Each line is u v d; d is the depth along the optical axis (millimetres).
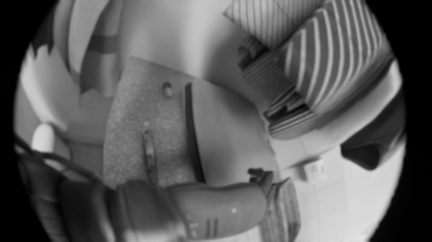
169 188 70
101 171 654
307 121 126
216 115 286
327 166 309
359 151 95
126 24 186
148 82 269
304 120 127
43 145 176
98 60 190
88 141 616
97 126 518
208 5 203
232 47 335
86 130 513
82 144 615
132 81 239
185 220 57
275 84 223
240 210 68
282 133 159
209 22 249
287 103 117
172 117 269
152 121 232
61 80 188
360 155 81
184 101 297
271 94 256
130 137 188
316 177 309
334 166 283
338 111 193
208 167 196
